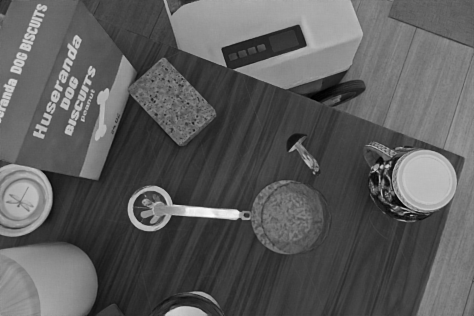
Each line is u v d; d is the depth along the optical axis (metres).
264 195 0.557
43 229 0.554
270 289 0.545
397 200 0.456
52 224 0.555
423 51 1.312
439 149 0.575
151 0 1.331
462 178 1.252
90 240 0.553
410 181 0.446
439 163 0.449
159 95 0.563
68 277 0.463
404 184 0.446
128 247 0.552
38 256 0.441
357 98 1.287
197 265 0.549
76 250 0.533
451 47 1.314
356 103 1.285
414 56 1.309
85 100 0.456
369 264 0.551
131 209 0.554
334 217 0.560
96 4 1.327
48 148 0.409
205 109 0.560
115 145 0.572
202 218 0.558
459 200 1.242
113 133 0.567
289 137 0.552
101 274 0.546
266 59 0.807
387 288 0.546
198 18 0.831
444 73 1.301
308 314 0.541
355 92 1.168
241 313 0.540
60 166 0.445
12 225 0.543
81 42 0.410
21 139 0.365
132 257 0.550
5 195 0.552
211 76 0.588
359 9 1.331
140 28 1.316
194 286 0.545
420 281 0.548
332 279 0.547
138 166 0.568
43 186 0.551
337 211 0.561
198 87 0.585
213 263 0.549
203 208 0.516
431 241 0.556
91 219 0.557
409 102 1.286
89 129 0.488
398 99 1.287
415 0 1.332
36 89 0.372
